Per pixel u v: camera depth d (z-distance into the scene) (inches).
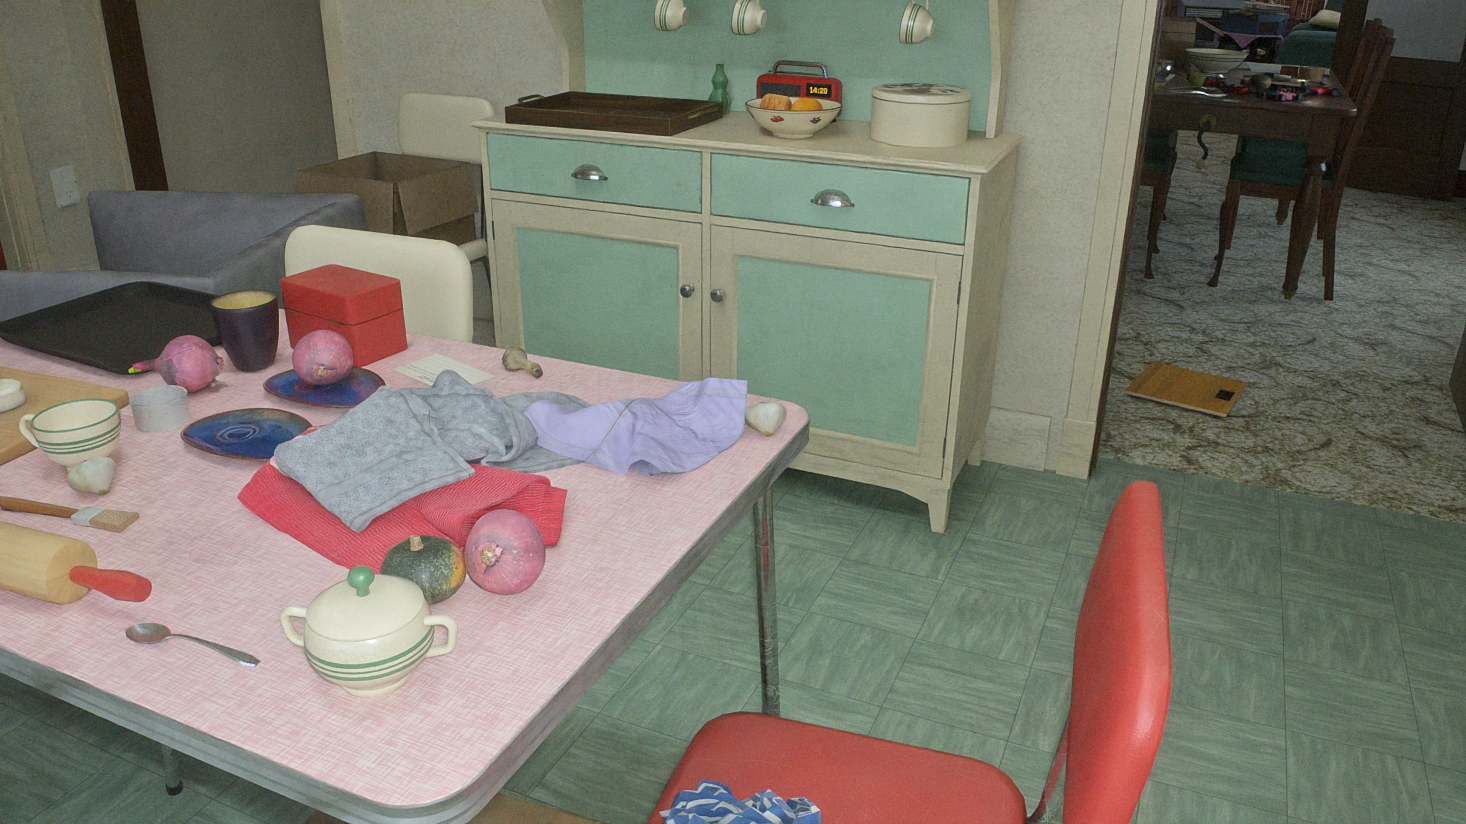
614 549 40.74
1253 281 174.21
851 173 90.78
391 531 41.48
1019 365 109.49
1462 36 219.98
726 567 94.48
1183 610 88.83
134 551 40.06
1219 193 234.03
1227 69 184.03
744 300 99.64
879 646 84.22
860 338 96.30
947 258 90.17
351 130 132.42
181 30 164.60
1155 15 92.44
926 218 89.57
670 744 73.82
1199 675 80.95
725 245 98.12
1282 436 120.01
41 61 145.03
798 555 96.40
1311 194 156.07
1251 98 155.58
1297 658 82.82
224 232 96.25
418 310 66.38
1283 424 122.99
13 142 142.84
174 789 68.15
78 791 68.38
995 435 112.47
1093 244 101.47
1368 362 141.43
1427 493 107.77
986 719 76.40
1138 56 93.97
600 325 107.18
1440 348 146.75
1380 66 151.33
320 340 52.75
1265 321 156.06
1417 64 225.97
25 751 71.59
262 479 43.70
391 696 32.74
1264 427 122.18
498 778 30.74
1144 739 27.41
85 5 143.33
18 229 146.66
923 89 94.86
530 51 119.07
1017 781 70.74
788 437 49.82
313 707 32.20
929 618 87.70
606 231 102.70
